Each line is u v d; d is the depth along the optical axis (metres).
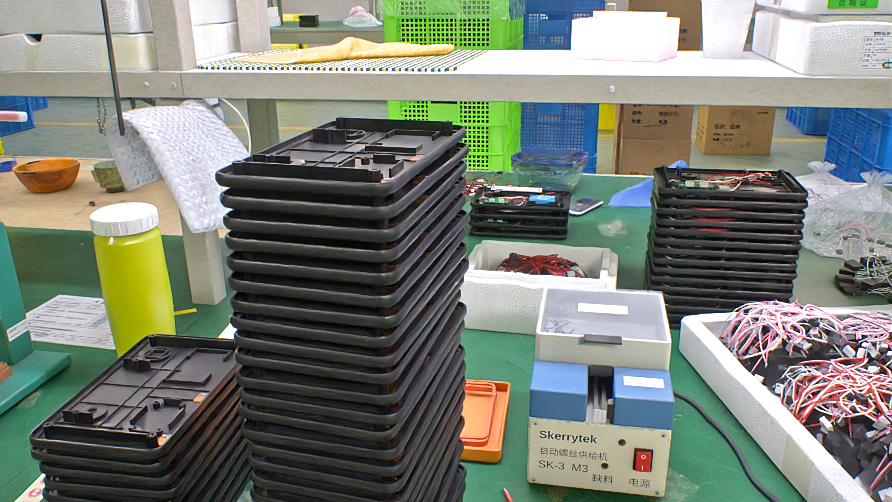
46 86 1.059
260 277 0.487
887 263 1.259
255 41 1.253
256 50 1.259
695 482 0.725
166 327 0.917
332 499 0.515
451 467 0.650
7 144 6.104
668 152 3.996
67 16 1.024
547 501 0.703
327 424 0.495
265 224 0.456
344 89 0.973
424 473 0.557
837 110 3.182
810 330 0.848
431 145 0.552
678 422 0.823
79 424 0.606
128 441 0.580
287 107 7.611
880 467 0.665
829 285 1.174
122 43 1.022
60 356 0.956
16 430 0.829
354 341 0.464
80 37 1.030
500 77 0.928
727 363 0.851
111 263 0.862
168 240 1.437
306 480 0.535
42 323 1.090
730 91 0.880
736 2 1.011
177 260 1.332
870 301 1.115
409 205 0.504
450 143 0.545
